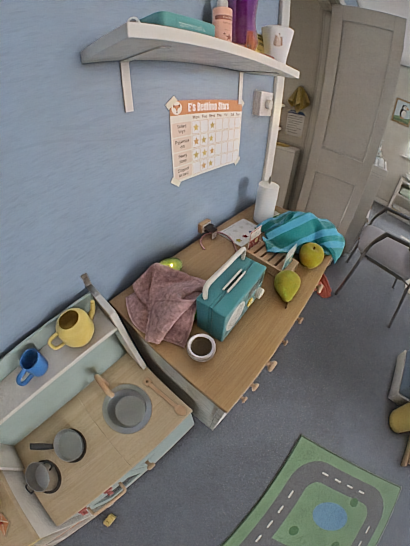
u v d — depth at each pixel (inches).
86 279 18.41
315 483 27.83
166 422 21.99
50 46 6.35
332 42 26.98
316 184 56.01
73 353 16.33
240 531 22.89
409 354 39.57
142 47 7.66
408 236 87.74
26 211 11.51
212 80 16.24
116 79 10.75
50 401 20.03
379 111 32.13
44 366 14.59
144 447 19.82
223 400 14.93
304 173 61.34
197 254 26.18
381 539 15.14
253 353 17.56
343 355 47.04
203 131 19.54
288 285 19.89
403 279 43.61
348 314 55.54
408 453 26.09
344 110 37.81
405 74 54.15
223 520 24.78
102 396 23.68
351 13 18.76
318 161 50.98
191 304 17.55
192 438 36.28
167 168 19.16
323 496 25.61
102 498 19.21
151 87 12.95
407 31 23.30
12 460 14.75
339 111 38.78
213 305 16.02
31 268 13.71
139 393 24.21
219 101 18.47
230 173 27.06
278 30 11.93
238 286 17.21
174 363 17.03
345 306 57.56
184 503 27.24
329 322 54.06
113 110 12.18
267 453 33.57
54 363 15.53
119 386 24.67
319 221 27.13
